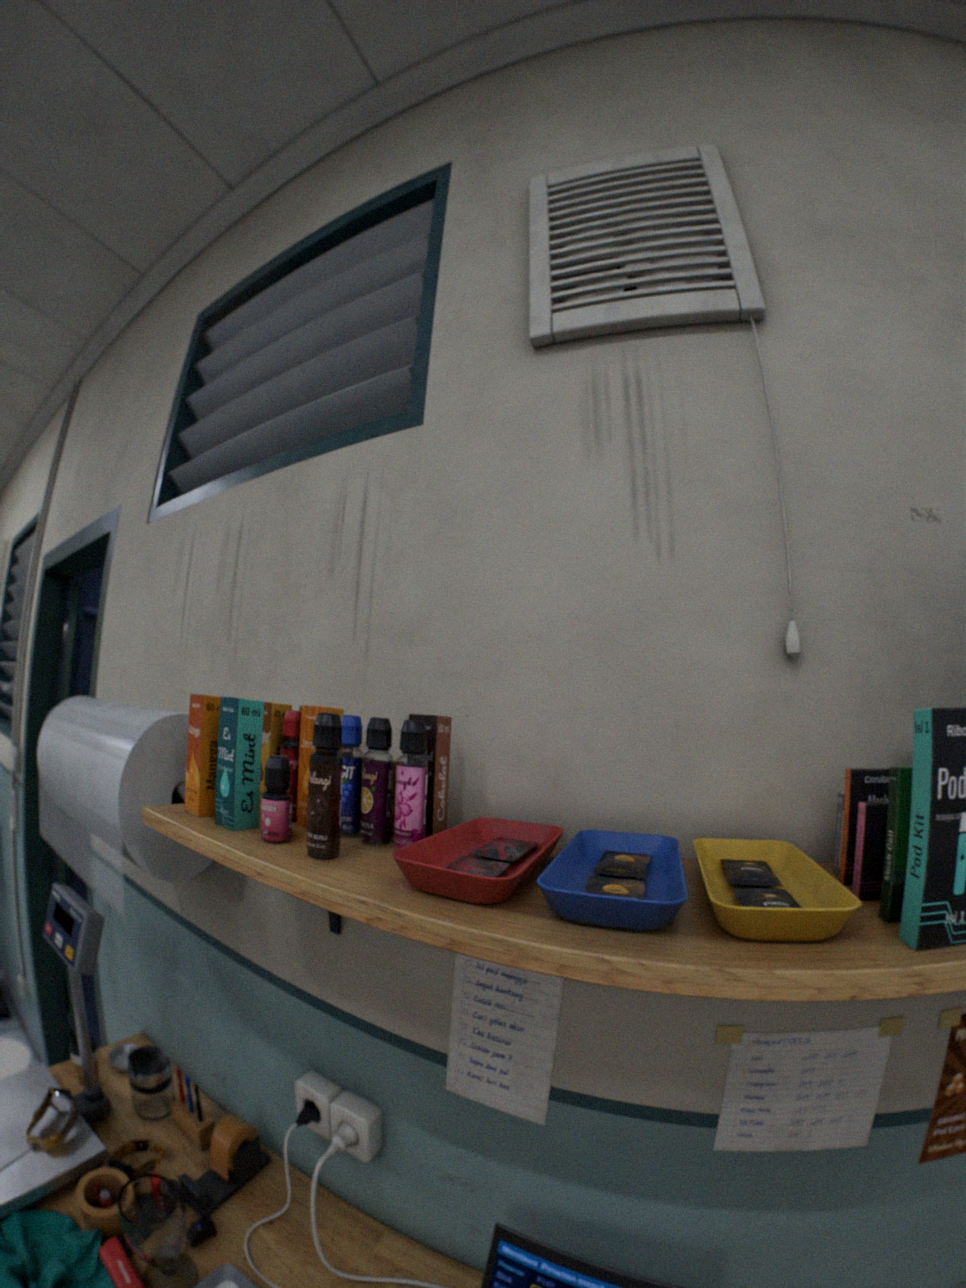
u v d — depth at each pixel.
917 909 0.193
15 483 2.197
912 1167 0.275
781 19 0.461
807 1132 0.350
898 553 0.393
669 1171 0.409
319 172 0.945
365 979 0.609
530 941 0.272
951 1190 0.236
